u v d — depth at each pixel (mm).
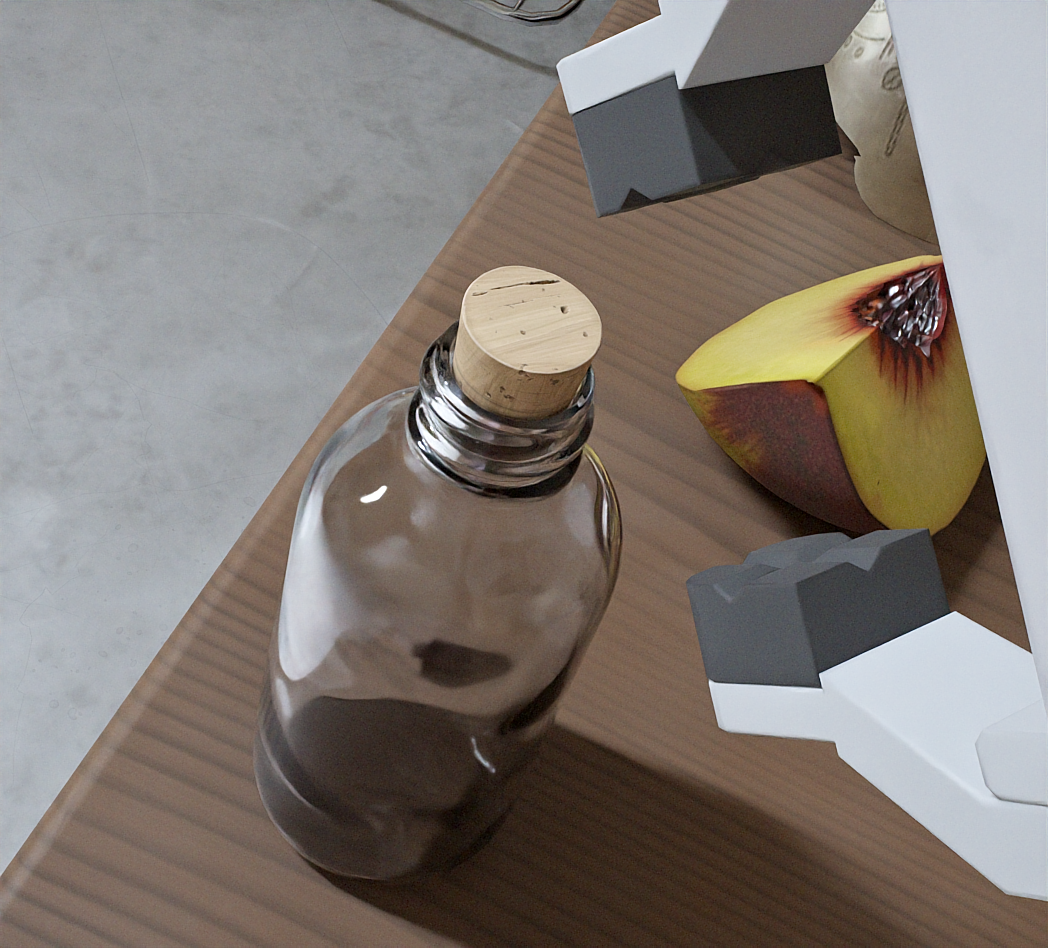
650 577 293
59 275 411
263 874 246
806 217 359
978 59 110
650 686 280
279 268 428
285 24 485
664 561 296
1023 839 134
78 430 385
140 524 374
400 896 249
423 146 466
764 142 151
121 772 251
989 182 112
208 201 437
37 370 393
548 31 509
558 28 510
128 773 251
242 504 383
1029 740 131
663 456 310
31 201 424
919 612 158
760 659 156
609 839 262
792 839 268
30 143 436
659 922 255
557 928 251
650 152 151
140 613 360
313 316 421
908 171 354
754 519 306
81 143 439
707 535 302
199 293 417
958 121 113
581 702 275
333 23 490
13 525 367
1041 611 118
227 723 260
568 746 270
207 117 455
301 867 248
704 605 160
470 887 252
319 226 440
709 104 148
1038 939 267
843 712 149
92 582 362
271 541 281
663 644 285
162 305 413
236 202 439
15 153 432
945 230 117
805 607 150
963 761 141
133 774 251
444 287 324
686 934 255
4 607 354
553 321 183
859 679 150
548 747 269
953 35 111
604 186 157
